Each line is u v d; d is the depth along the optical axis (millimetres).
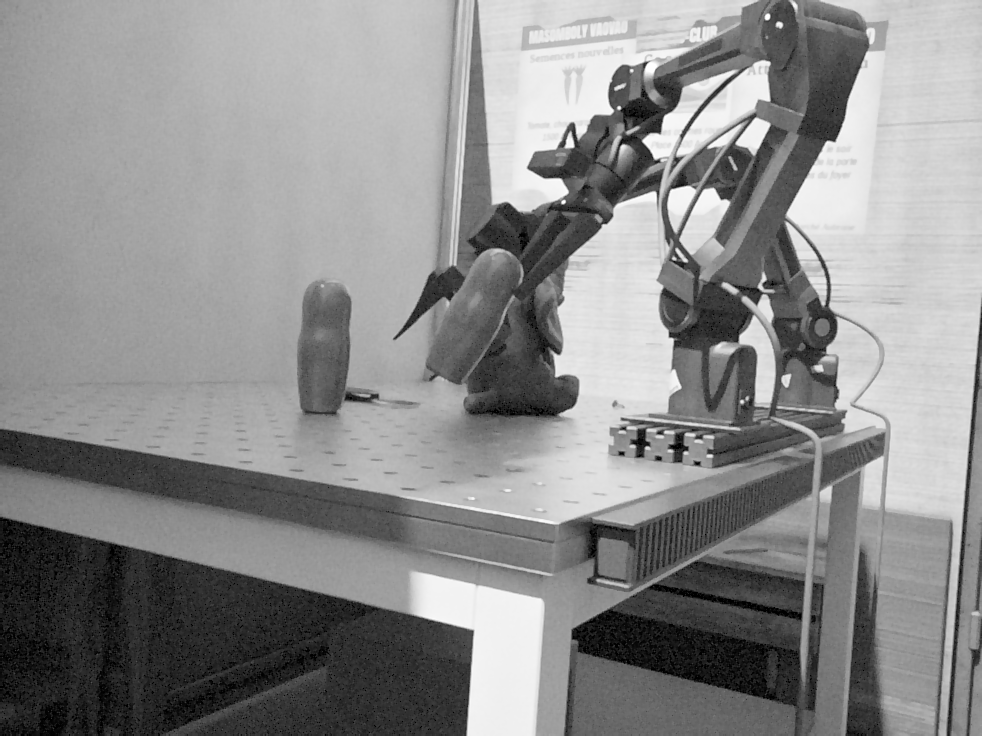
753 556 2182
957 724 2269
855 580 1764
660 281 1026
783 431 1162
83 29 1370
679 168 906
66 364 1383
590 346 2697
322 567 682
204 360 1619
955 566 2244
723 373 989
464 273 1323
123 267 1463
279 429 981
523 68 2806
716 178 1357
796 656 2107
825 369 1440
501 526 598
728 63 1009
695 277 984
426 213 2158
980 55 2228
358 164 1935
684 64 1052
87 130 1388
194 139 1559
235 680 2332
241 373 1691
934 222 2270
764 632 2119
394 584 651
